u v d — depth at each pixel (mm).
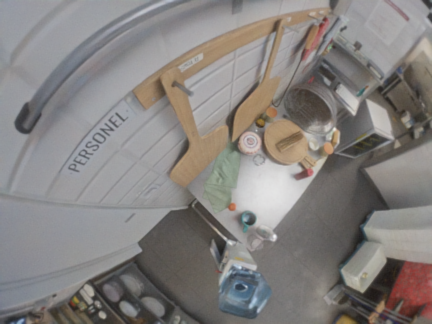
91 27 100
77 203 295
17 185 112
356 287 1103
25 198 136
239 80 515
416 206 1036
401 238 846
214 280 1570
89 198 329
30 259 245
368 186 1840
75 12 66
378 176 1618
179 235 1715
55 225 356
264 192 981
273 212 947
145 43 184
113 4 95
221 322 1386
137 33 159
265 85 622
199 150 623
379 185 1673
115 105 230
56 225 361
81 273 659
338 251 1609
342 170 1912
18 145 96
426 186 797
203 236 1716
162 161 541
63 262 506
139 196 575
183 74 285
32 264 259
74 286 586
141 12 102
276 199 969
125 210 535
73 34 87
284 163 969
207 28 240
